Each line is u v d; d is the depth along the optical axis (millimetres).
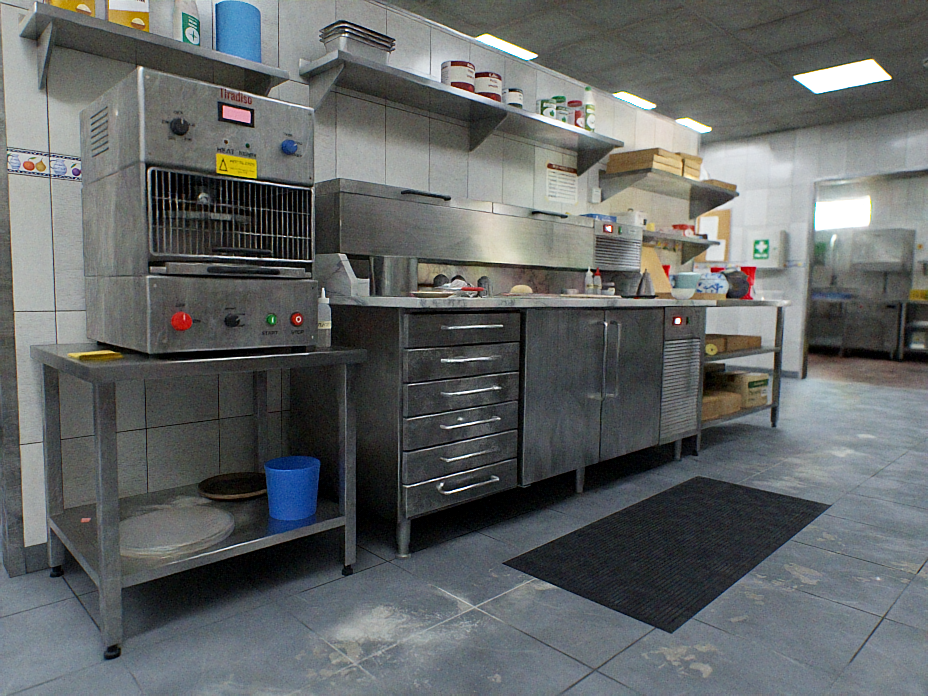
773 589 1948
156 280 1551
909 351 9523
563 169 3676
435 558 2134
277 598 1841
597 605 1830
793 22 4211
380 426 2082
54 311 1974
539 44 4651
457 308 2152
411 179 2910
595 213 3931
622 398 2836
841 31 4342
